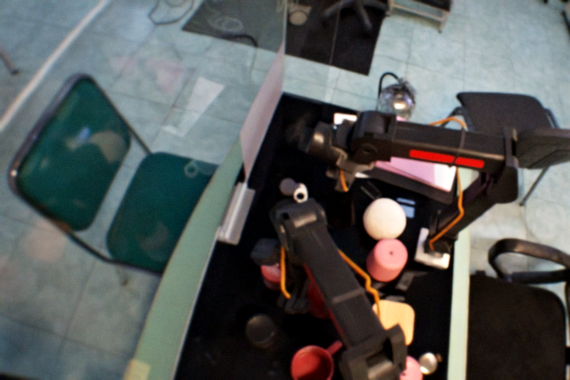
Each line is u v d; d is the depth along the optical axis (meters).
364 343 0.469
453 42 2.734
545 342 1.298
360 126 0.619
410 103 1.682
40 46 1.699
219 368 0.715
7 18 1.705
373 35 2.503
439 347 0.880
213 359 0.719
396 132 0.620
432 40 2.671
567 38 3.329
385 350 0.526
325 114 1.121
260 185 0.948
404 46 2.545
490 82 2.624
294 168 1.002
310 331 0.813
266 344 0.686
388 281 0.926
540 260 2.005
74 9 1.894
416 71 2.450
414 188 1.074
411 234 1.009
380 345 0.500
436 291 0.950
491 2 3.224
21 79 1.571
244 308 0.792
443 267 0.989
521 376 1.210
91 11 1.926
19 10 1.759
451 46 2.701
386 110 1.731
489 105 1.785
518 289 1.378
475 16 3.016
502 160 0.618
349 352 0.458
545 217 2.164
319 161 1.035
